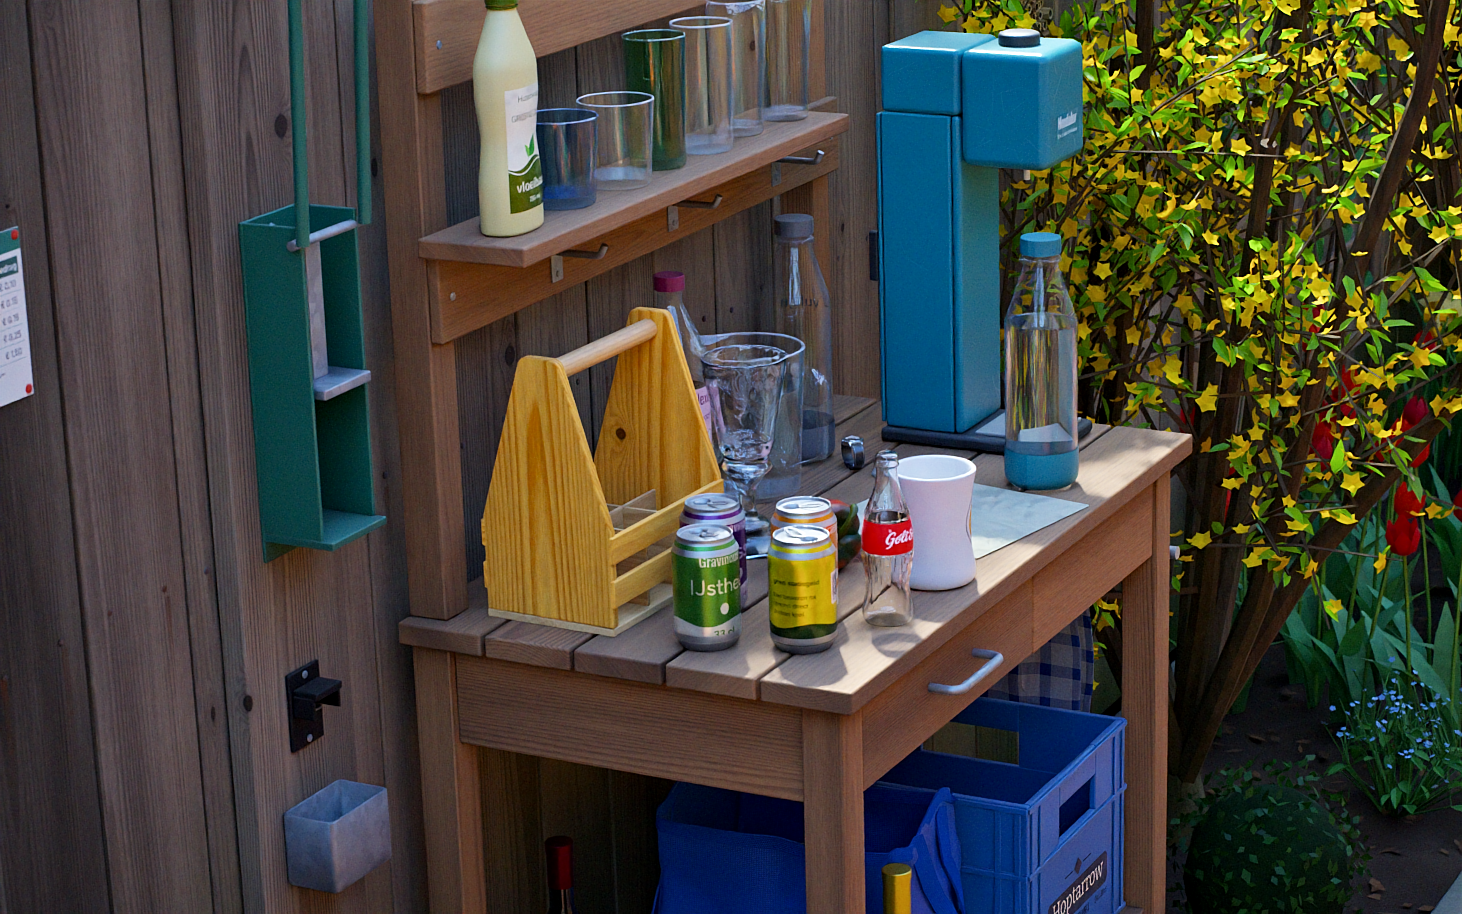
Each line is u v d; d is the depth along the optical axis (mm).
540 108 3517
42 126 2792
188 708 3074
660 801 3943
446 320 3226
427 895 3494
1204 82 4146
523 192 3175
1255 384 4516
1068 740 3939
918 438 3852
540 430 3235
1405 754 5059
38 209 2800
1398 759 4795
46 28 2779
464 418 3453
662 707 3232
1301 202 5897
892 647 3206
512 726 3326
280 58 3035
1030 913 3700
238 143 2992
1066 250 4372
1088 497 3646
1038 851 3699
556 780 3713
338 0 3161
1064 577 3617
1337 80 4321
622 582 3254
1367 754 5095
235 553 3065
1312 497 5347
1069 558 3624
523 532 3280
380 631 3355
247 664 3099
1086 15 3934
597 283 3668
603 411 3712
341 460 3135
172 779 3063
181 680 3059
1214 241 4036
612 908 3866
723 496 3317
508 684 3314
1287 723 5237
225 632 3097
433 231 3214
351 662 3312
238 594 3077
